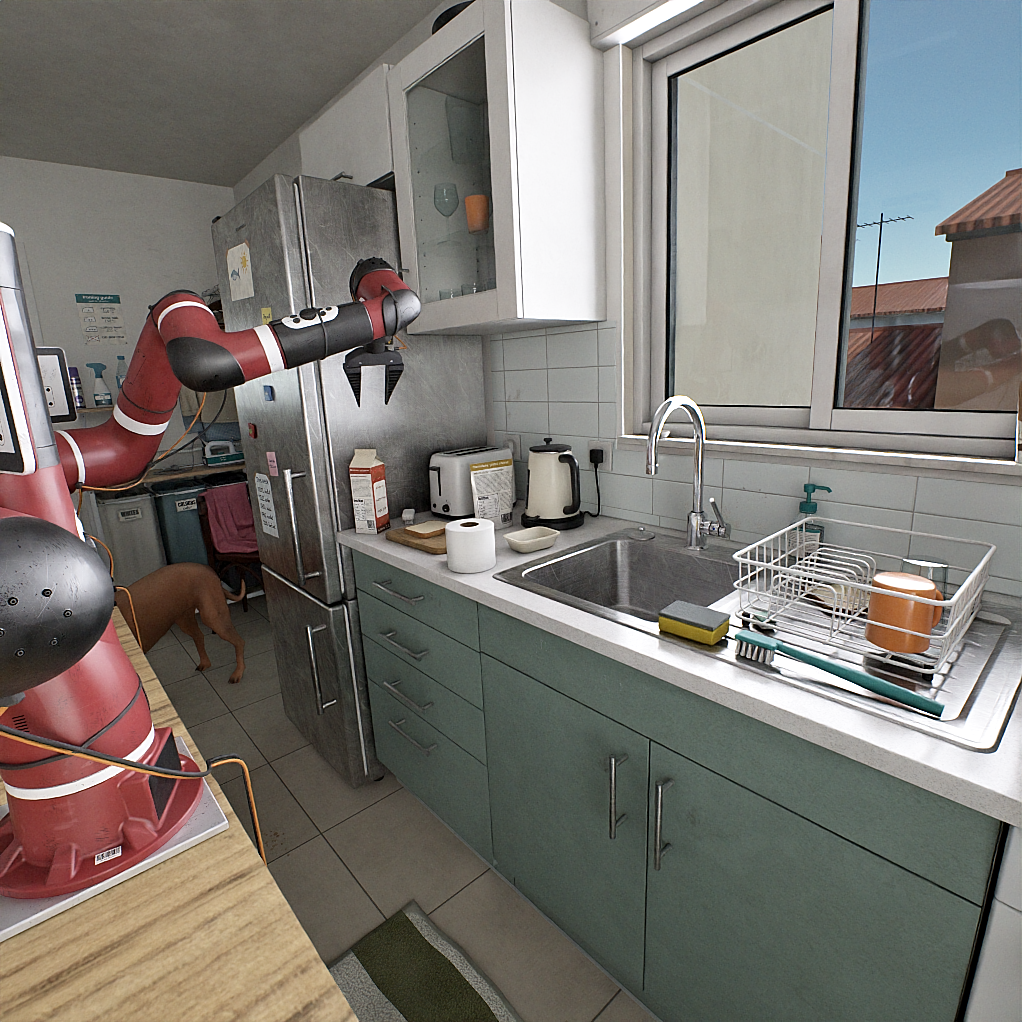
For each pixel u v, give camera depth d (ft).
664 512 4.996
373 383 5.456
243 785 6.309
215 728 7.392
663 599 4.512
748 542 4.459
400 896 4.860
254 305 5.454
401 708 5.370
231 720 7.558
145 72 6.804
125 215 10.066
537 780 3.950
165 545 10.741
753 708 2.437
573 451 5.665
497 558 4.419
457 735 4.669
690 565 4.293
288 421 5.345
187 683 8.552
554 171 4.417
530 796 4.051
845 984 2.481
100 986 1.461
